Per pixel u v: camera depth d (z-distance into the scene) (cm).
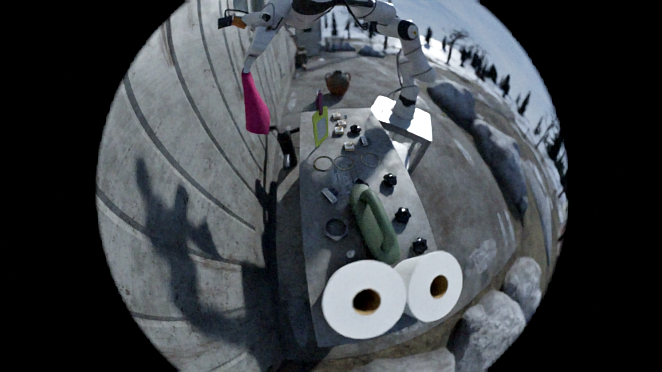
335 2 14.3
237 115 67.0
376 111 83.0
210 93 39.4
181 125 27.1
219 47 32.6
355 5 16.7
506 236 83.7
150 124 13.3
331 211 33.2
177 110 23.4
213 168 47.8
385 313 14.3
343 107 193.5
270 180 124.2
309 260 27.5
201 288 26.9
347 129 48.6
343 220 30.6
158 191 19.3
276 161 139.5
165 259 17.1
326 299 15.8
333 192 35.5
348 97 213.4
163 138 20.0
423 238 29.0
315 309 22.2
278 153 145.3
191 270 25.9
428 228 30.2
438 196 117.3
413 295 15.3
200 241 34.6
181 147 28.7
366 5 16.8
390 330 18.8
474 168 138.0
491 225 95.4
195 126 34.6
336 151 42.8
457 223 102.0
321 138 43.6
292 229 90.7
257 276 69.3
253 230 79.8
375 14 22.0
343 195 35.2
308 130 48.5
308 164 40.3
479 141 170.2
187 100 27.2
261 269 76.8
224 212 53.6
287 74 225.1
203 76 31.1
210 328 20.4
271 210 112.4
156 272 12.0
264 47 19.4
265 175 112.9
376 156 41.7
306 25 23.4
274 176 129.9
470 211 107.0
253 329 42.7
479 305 50.4
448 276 15.8
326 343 17.9
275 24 18.8
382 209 23.6
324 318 21.2
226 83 49.8
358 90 232.5
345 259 27.6
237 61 54.0
